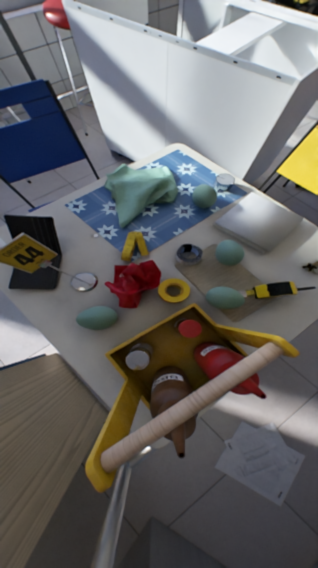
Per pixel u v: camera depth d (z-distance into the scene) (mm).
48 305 399
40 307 398
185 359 364
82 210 474
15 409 611
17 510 423
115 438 174
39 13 1176
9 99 540
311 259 439
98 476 131
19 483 465
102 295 407
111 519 363
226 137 899
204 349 318
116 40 794
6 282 414
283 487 877
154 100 930
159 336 376
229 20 860
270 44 858
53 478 529
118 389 352
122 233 455
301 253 444
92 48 874
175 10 1516
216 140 938
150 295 408
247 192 499
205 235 456
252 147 875
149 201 467
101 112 1177
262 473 892
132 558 755
